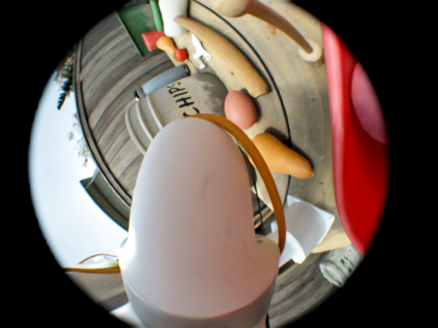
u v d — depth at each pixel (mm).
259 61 51
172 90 136
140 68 232
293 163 84
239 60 55
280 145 99
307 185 87
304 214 77
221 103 173
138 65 212
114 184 438
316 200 67
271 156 105
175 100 140
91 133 247
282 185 166
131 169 472
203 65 131
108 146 357
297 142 86
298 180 108
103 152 349
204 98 155
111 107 271
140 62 204
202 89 146
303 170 72
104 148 345
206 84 145
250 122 127
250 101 110
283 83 51
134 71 225
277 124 108
